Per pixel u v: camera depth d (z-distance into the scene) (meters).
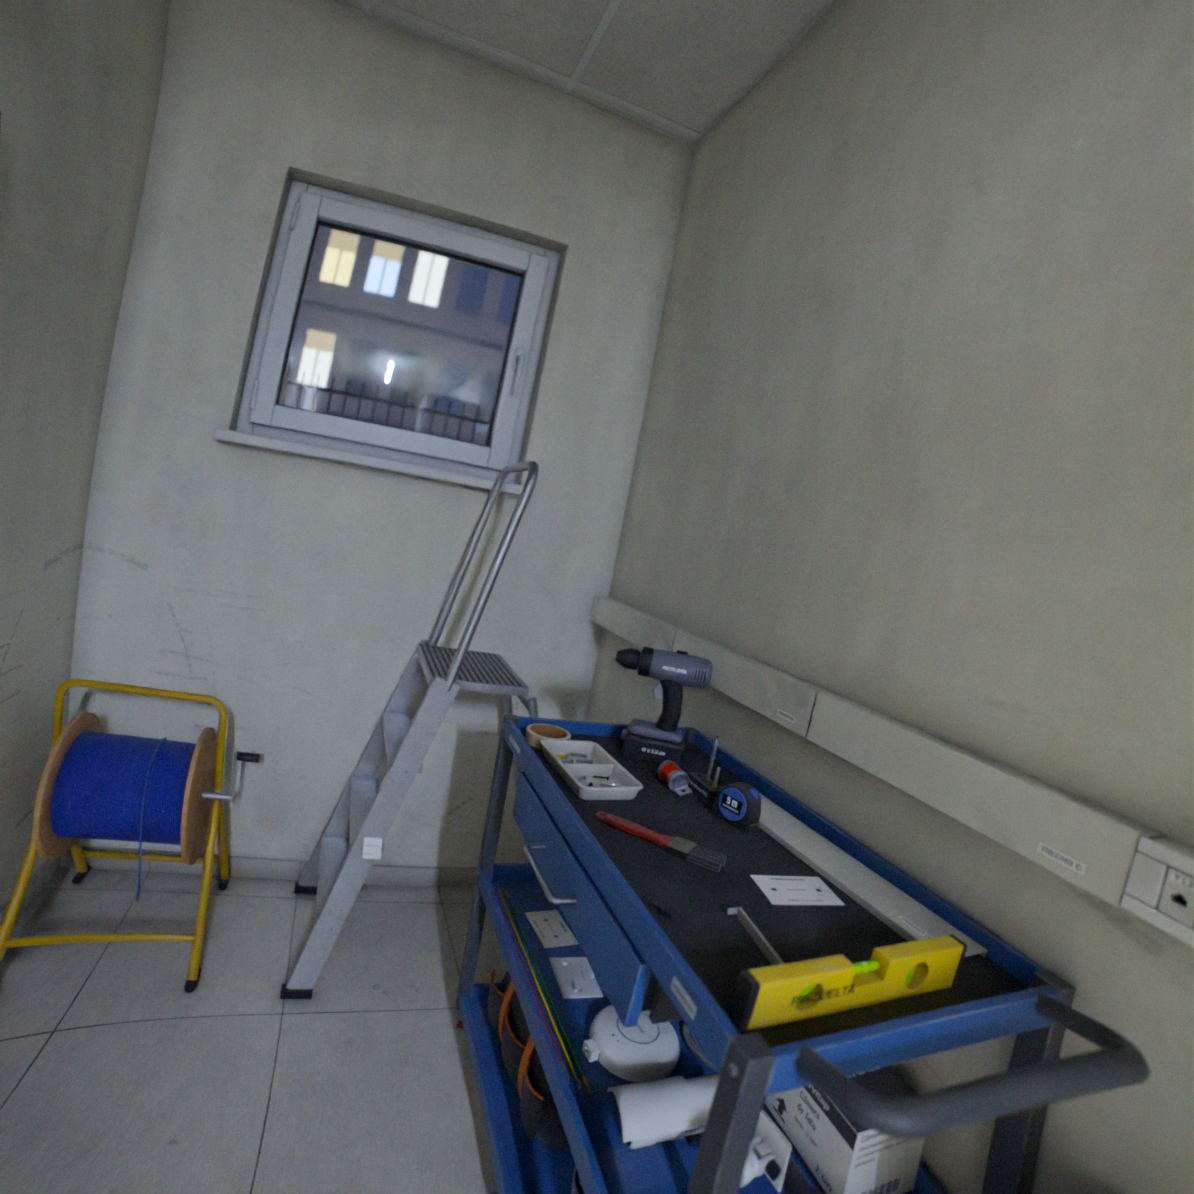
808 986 0.529
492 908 1.123
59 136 1.059
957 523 0.842
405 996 1.404
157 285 1.449
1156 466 0.603
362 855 1.345
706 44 1.442
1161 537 0.591
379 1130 1.048
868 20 1.143
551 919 1.148
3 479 1.073
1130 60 0.691
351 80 1.529
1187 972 0.527
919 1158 0.693
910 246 0.977
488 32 1.521
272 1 1.440
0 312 0.984
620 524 1.976
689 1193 0.469
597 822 0.890
